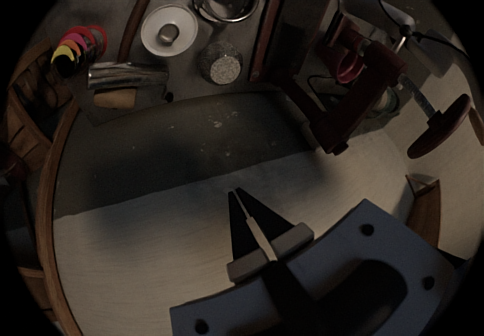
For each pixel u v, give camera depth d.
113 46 0.148
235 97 0.419
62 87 0.204
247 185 0.283
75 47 0.059
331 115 0.244
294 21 0.217
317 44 0.311
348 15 0.206
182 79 0.305
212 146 0.314
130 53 0.184
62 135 0.203
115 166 0.244
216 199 0.258
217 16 0.148
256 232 0.240
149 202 0.229
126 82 0.178
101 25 0.092
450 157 0.199
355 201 0.310
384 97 0.287
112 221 0.191
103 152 0.251
